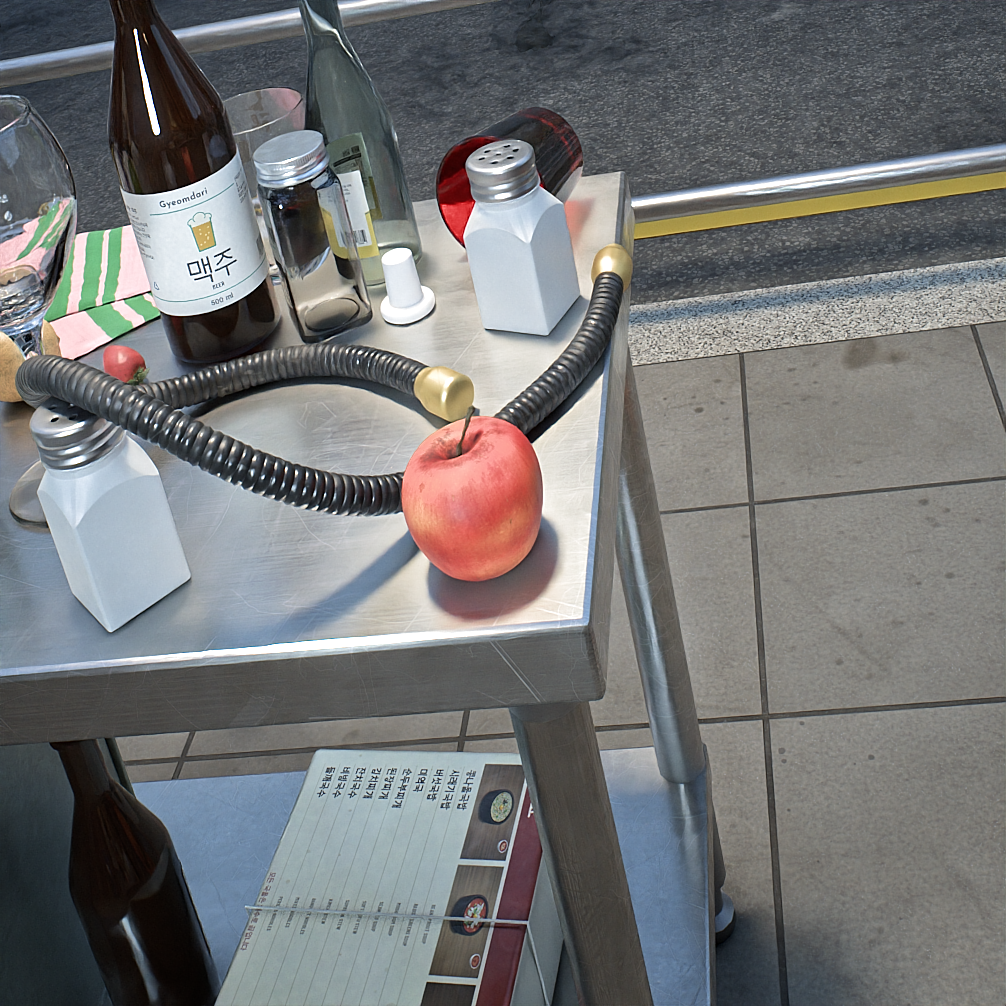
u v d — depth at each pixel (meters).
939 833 1.200
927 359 1.798
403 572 0.655
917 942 1.120
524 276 0.801
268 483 0.627
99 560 0.650
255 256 0.864
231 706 0.640
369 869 0.979
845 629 1.426
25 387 0.679
